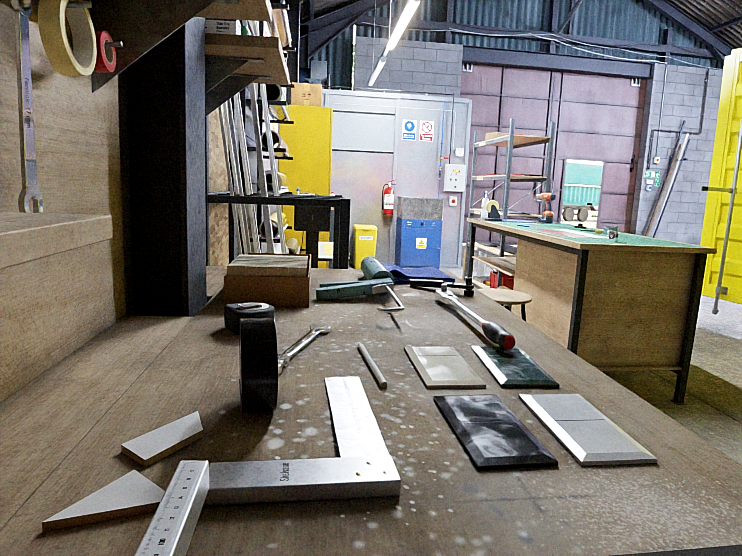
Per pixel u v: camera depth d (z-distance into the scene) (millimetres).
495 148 10490
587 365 716
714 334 4343
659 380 3183
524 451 456
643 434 510
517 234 3454
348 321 898
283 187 2448
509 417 524
